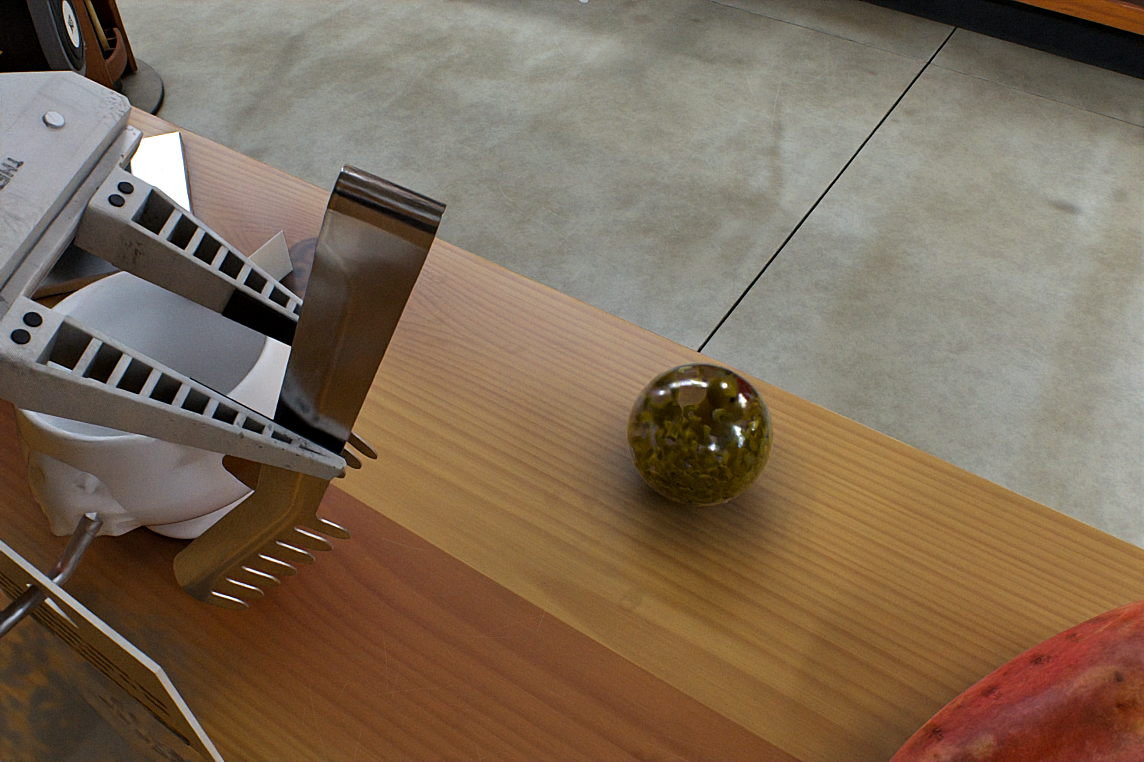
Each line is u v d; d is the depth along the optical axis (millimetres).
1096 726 302
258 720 382
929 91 2323
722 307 1757
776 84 2336
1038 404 1593
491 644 407
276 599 421
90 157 268
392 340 537
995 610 419
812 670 399
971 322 1734
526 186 2023
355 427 492
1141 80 2383
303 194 635
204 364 469
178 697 177
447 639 408
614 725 382
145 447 362
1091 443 1533
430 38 2494
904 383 1625
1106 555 439
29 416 368
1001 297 1784
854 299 1776
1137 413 1579
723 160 2098
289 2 2647
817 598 423
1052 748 304
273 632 409
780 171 2070
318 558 436
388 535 445
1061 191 2031
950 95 2311
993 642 408
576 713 385
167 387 256
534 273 1822
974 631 412
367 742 376
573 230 1917
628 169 2070
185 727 191
